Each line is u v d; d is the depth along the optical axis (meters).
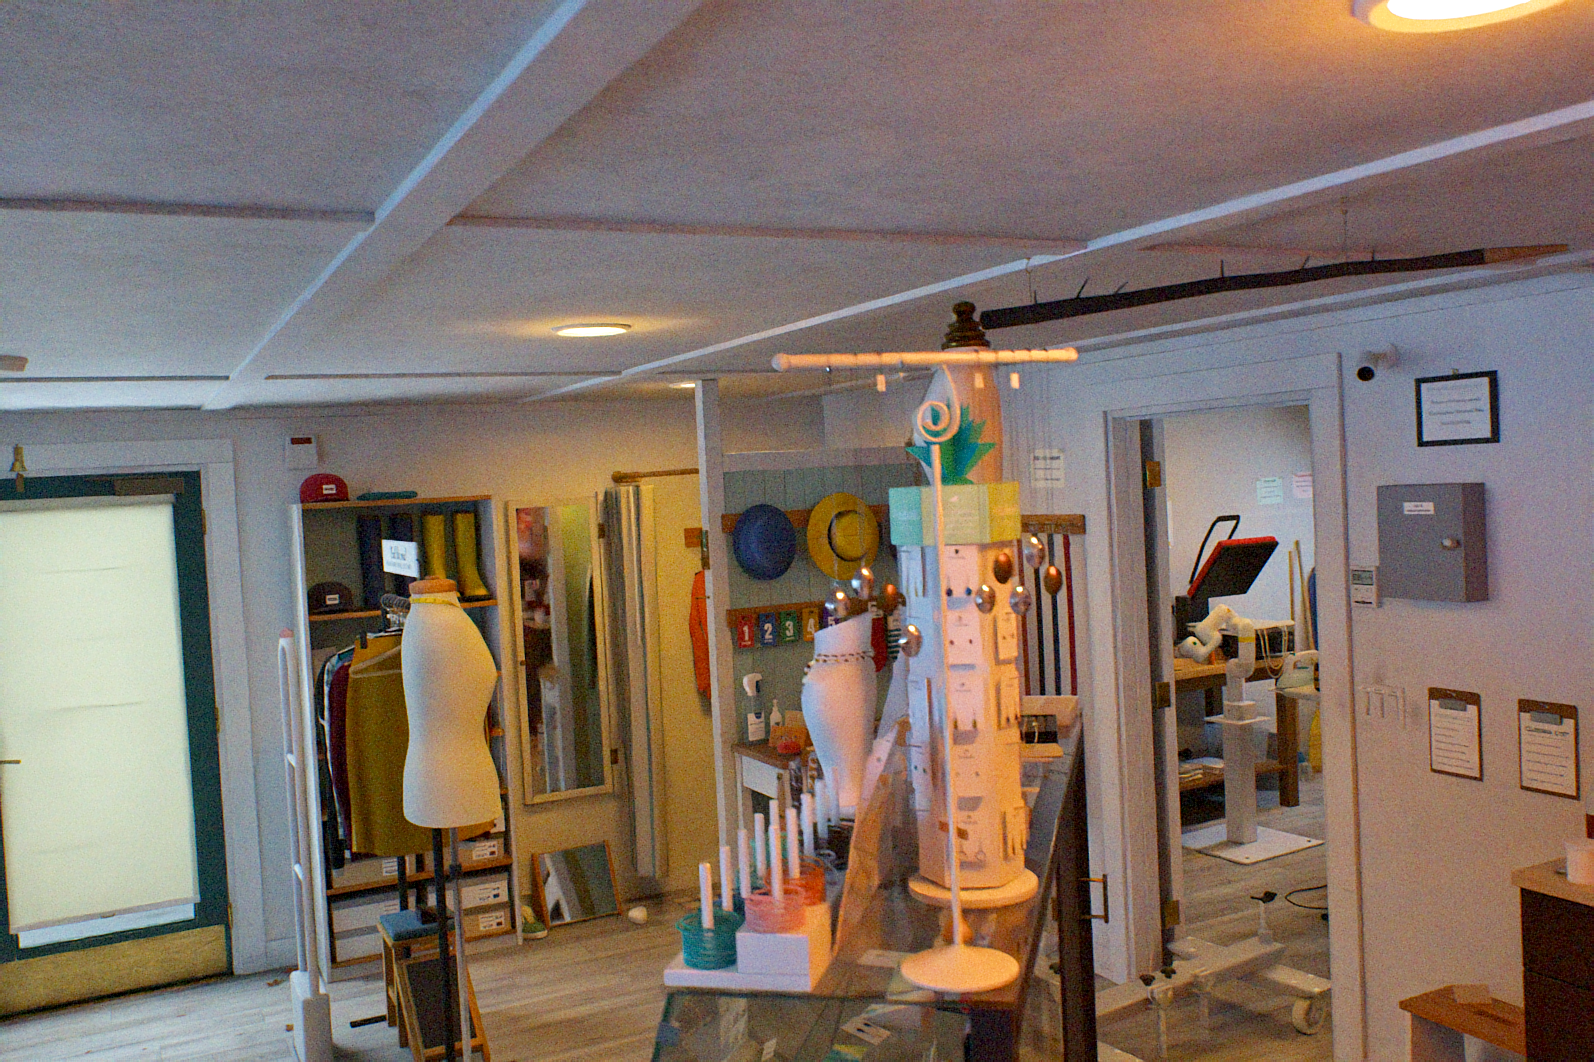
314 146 1.504
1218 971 4.415
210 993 5.244
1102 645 4.826
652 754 5.897
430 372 4.283
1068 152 1.721
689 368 4.630
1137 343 4.560
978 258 2.546
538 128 1.413
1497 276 3.093
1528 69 1.447
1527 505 3.371
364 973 5.355
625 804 6.170
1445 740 3.615
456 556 5.763
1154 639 4.888
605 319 3.173
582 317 3.114
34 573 5.104
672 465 6.257
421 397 5.324
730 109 1.442
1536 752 3.385
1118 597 4.759
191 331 3.005
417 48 1.194
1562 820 3.340
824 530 5.290
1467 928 3.597
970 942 1.699
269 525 5.482
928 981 1.489
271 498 5.484
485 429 5.869
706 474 5.142
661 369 4.412
